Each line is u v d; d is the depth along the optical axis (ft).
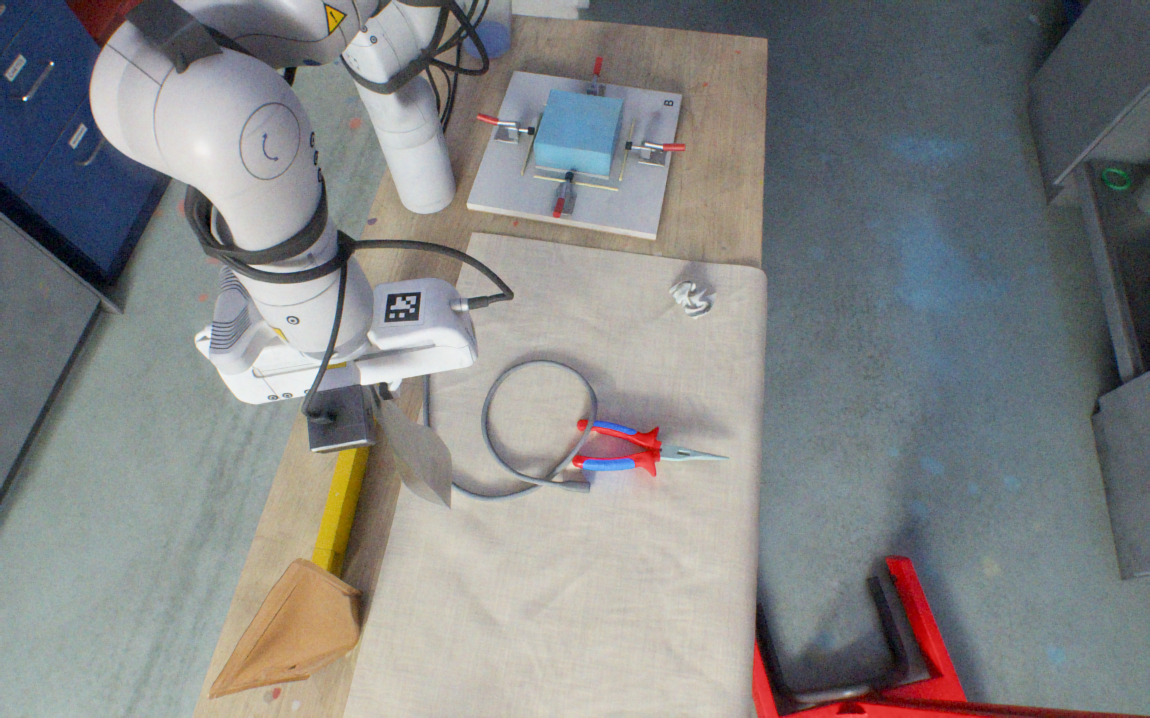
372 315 1.616
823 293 6.354
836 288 6.376
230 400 5.977
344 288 1.318
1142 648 4.914
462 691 2.380
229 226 1.091
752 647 2.469
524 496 2.694
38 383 5.536
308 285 1.311
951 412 5.792
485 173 3.383
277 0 1.037
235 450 5.765
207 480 5.649
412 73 2.579
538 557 2.582
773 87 7.583
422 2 2.094
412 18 2.469
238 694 2.388
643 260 3.188
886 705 3.988
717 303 3.066
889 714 3.962
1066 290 6.320
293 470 2.763
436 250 1.435
